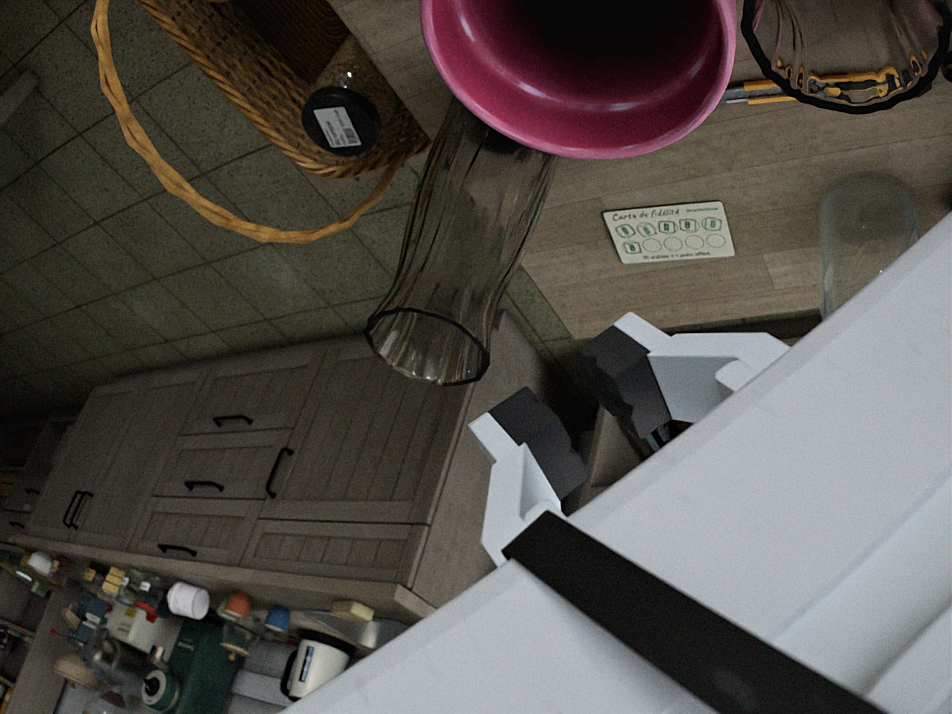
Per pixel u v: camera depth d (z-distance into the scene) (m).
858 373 0.112
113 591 2.389
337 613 1.837
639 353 0.154
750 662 0.076
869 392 0.108
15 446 4.092
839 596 0.090
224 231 2.281
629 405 0.158
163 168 0.621
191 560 2.199
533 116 0.386
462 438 1.987
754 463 0.109
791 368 0.119
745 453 0.111
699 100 0.340
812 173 0.495
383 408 2.168
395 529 1.871
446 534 1.890
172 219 2.293
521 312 2.251
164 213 2.277
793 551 0.096
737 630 0.081
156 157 0.617
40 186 2.310
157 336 2.948
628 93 0.383
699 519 0.106
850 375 0.112
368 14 0.483
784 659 0.073
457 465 1.957
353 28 0.495
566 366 2.415
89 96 1.911
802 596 0.090
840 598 0.090
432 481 1.903
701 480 0.111
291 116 0.936
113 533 2.519
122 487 2.661
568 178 0.563
